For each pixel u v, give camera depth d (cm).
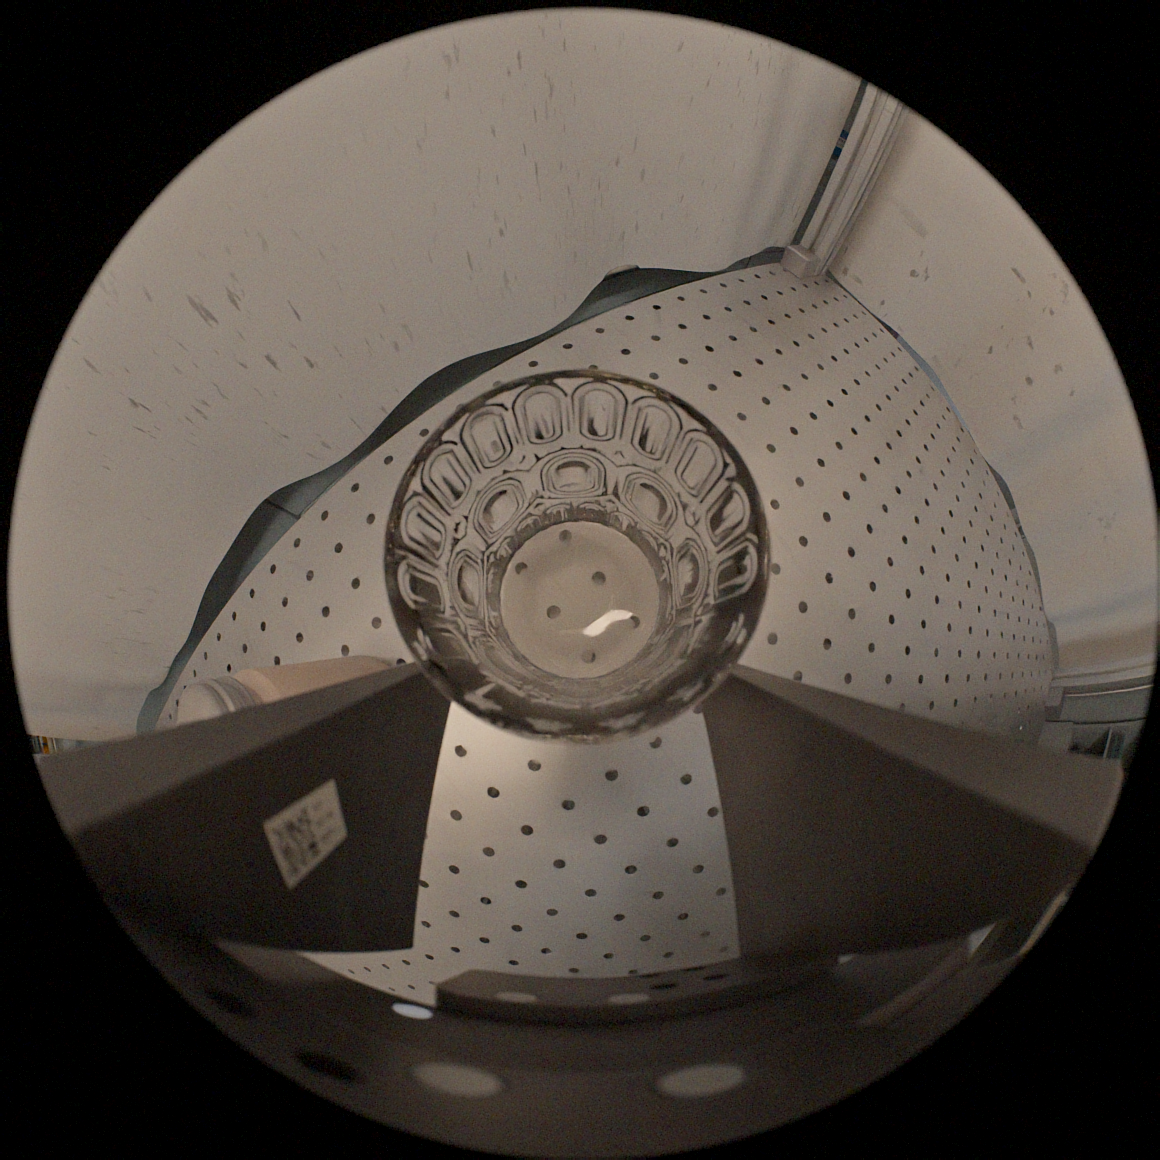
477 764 16.0
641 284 29.1
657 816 15.5
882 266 17.0
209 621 24.7
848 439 19.2
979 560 18.0
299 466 17.2
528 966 13.5
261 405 11.4
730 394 19.5
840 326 21.5
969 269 8.7
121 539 8.3
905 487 18.8
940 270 11.9
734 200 14.3
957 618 17.2
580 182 11.6
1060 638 15.9
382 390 17.5
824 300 22.2
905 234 11.7
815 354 20.6
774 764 5.2
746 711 6.5
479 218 10.5
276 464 15.9
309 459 17.0
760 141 8.4
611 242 18.2
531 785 15.8
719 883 14.7
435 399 28.2
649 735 16.3
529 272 15.1
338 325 11.9
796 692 5.5
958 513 18.6
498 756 16.0
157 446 8.2
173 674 22.9
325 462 18.1
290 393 12.2
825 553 17.8
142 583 11.1
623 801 15.7
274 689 8.4
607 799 15.7
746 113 5.8
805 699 5.1
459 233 10.9
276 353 9.9
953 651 16.8
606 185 12.9
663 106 6.5
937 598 17.6
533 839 15.3
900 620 17.2
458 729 16.2
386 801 5.1
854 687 16.6
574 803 15.7
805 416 19.4
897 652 16.9
